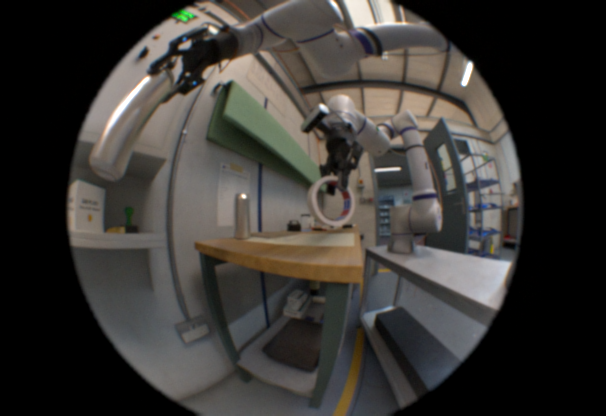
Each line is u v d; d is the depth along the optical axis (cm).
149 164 19.8
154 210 30.3
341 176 26.4
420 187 53.6
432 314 55.6
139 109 5.7
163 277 29.4
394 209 69.9
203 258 37.4
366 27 8.9
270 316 81.1
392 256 60.8
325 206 230.6
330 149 32.8
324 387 16.1
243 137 68.5
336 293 20.2
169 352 15.8
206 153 50.3
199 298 40.5
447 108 175.8
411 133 53.7
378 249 80.6
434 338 21.8
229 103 43.6
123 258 16.8
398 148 180.8
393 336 41.3
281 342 51.3
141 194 25.5
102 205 8.0
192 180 44.9
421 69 116.8
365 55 16.1
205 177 50.6
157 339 15.2
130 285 16.3
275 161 98.9
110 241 7.5
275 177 102.4
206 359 28.6
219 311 37.0
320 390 16.2
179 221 39.3
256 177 82.4
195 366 21.1
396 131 64.9
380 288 139.3
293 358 40.2
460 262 25.5
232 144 61.5
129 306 12.3
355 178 211.6
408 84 188.1
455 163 77.1
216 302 37.1
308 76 286.1
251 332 61.3
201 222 48.3
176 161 36.0
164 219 33.8
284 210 112.1
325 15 6.1
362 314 81.8
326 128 30.4
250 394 20.7
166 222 34.4
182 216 40.7
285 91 125.2
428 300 77.5
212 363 29.8
